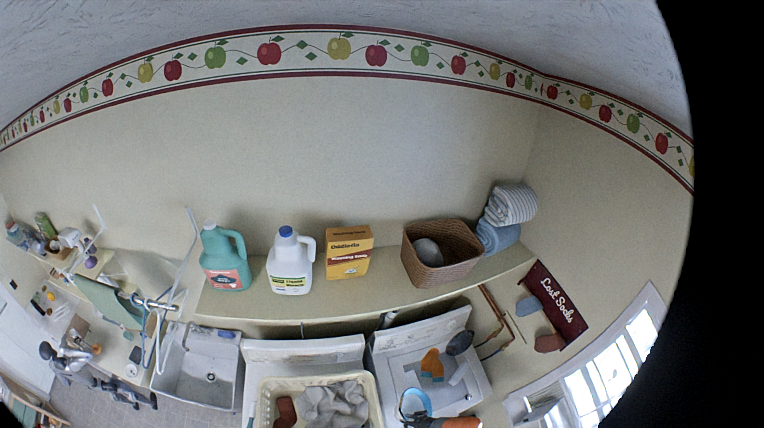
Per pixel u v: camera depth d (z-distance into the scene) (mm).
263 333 1230
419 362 879
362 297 667
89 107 539
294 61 559
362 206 782
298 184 727
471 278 655
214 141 646
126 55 480
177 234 805
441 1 248
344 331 1264
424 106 630
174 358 1030
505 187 673
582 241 384
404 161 712
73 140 582
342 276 739
